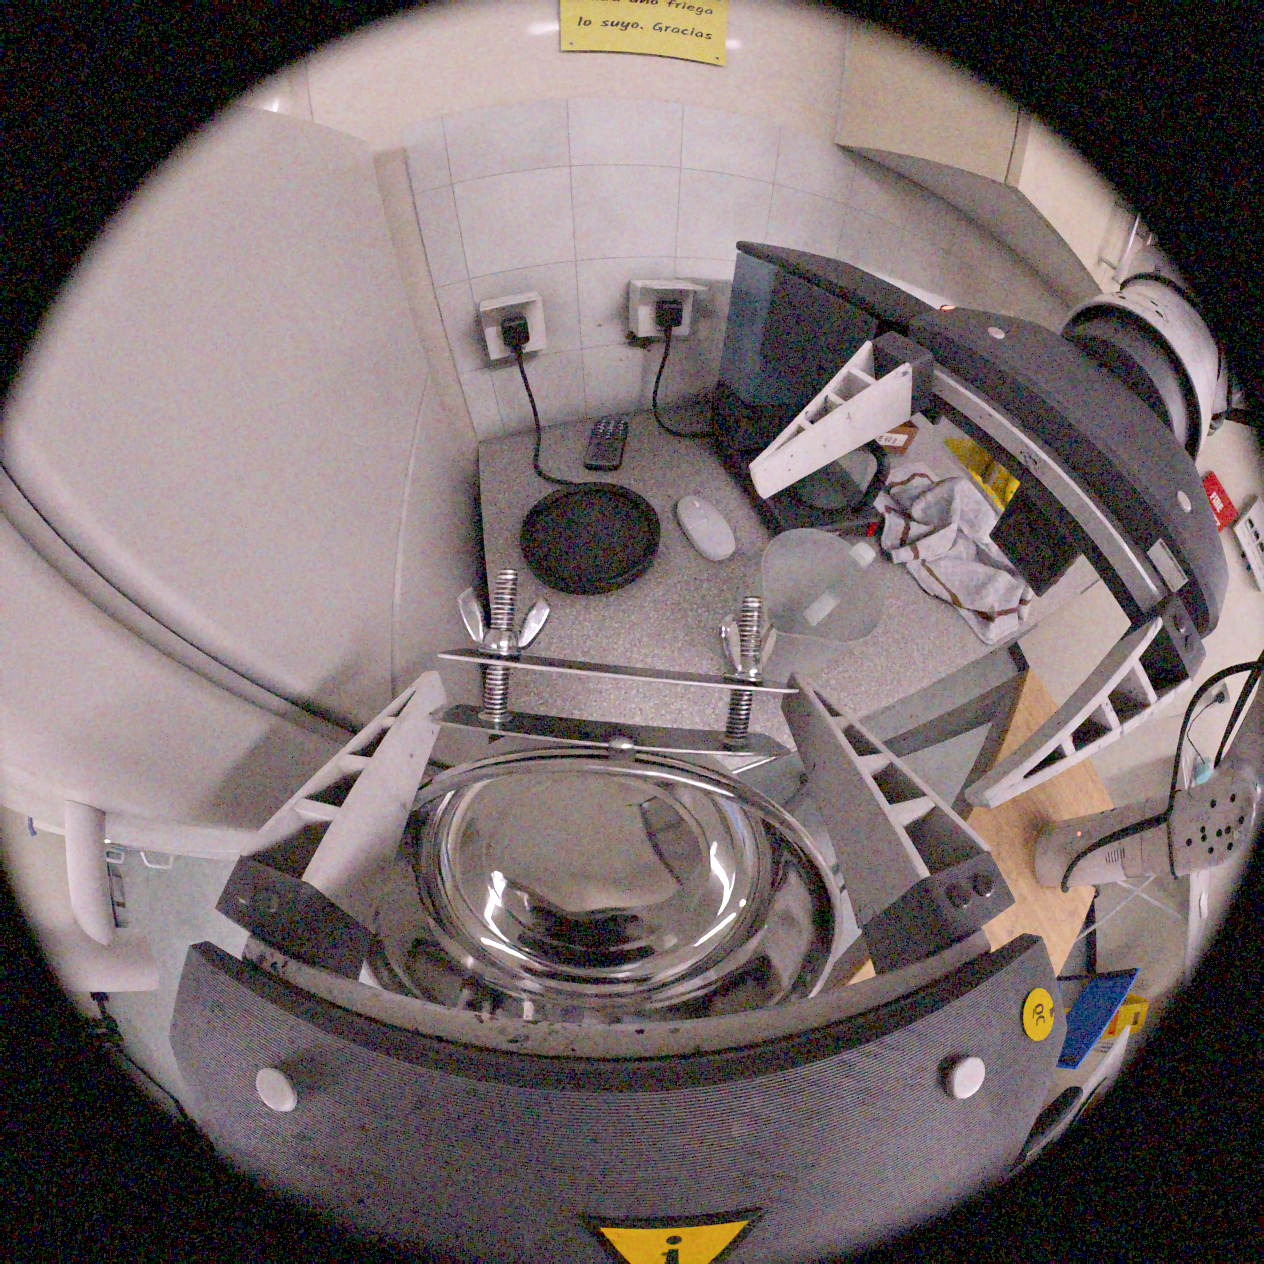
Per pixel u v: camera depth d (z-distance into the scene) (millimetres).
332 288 160
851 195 284
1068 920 203
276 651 123
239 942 780
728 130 208
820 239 372
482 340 457
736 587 471
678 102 169
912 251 362
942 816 54
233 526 101
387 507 272
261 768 98
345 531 200
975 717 488
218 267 52
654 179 283
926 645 433
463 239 310
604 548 478
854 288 216
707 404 670
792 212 331
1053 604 472
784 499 496
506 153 213
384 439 275
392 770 71
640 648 433
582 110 172
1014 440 67
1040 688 370
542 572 453
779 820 83
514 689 411
